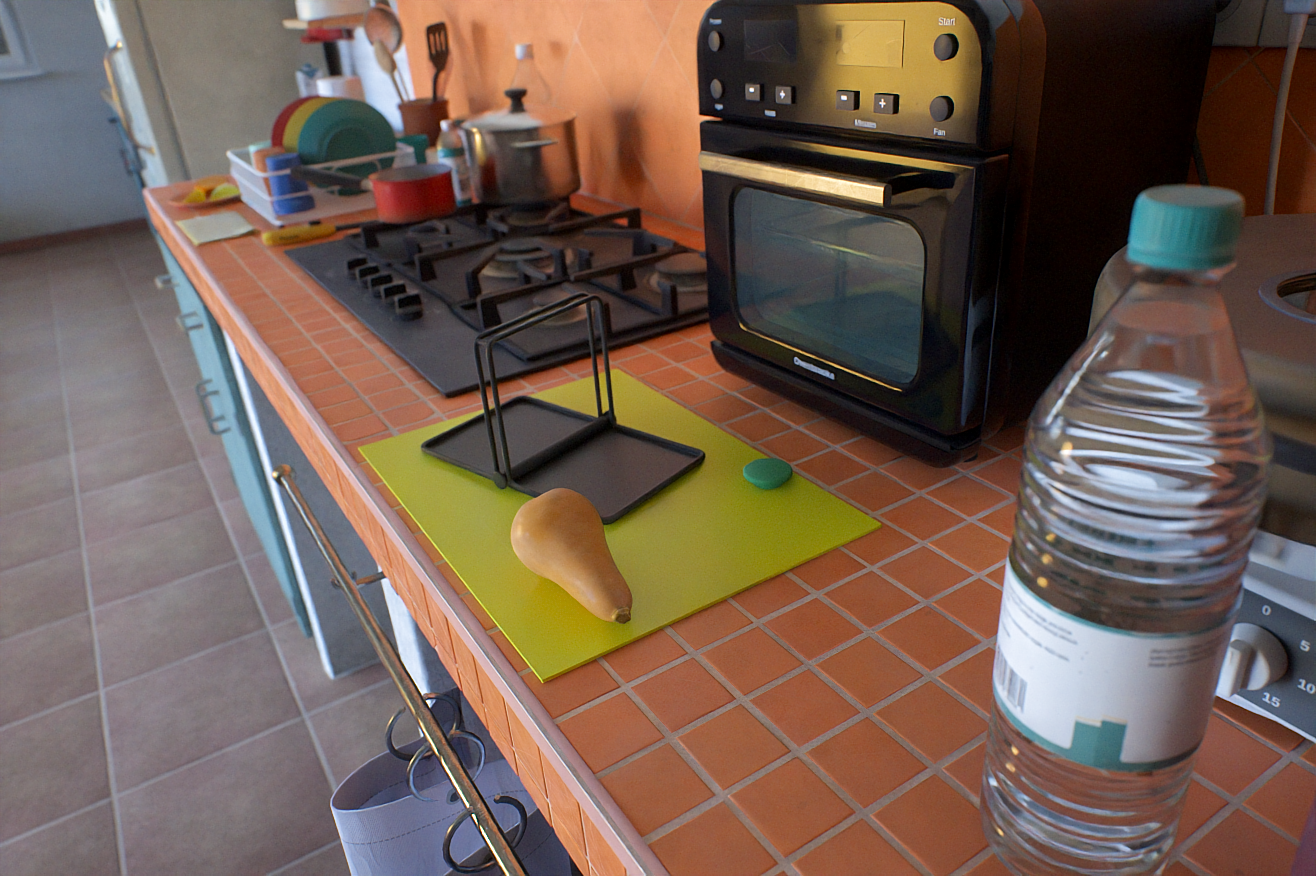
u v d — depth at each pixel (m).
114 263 5.480
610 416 0.896
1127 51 0.687
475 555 0.727
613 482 0.808
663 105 1.552
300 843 1.641
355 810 0.685
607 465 0.836
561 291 1.210
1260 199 0.809
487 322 1.156
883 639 0.610
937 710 0.550
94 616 2.301
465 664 0.677
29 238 5.929
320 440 0.967
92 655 2.163
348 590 0.873
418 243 1.454
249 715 1.943
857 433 0.870
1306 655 0.449
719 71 0.836
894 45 0.667
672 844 0.480
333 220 1.845
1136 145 0.736
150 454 3.109
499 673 0.608
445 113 2.198
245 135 3.046
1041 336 0.754
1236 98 0.801
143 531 2.656
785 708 0.561
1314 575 0.457
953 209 0.669
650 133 1.612
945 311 0.705
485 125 1.545
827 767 0.517
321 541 0.954
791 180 0.746
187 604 2.318
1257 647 0.454
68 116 5.815
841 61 0.713
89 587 2.421
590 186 1.859
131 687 2.051
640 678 0.594
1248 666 0.459
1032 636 0.387
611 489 0.797
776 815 0.491
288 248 1.666
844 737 0.536
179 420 3.345
